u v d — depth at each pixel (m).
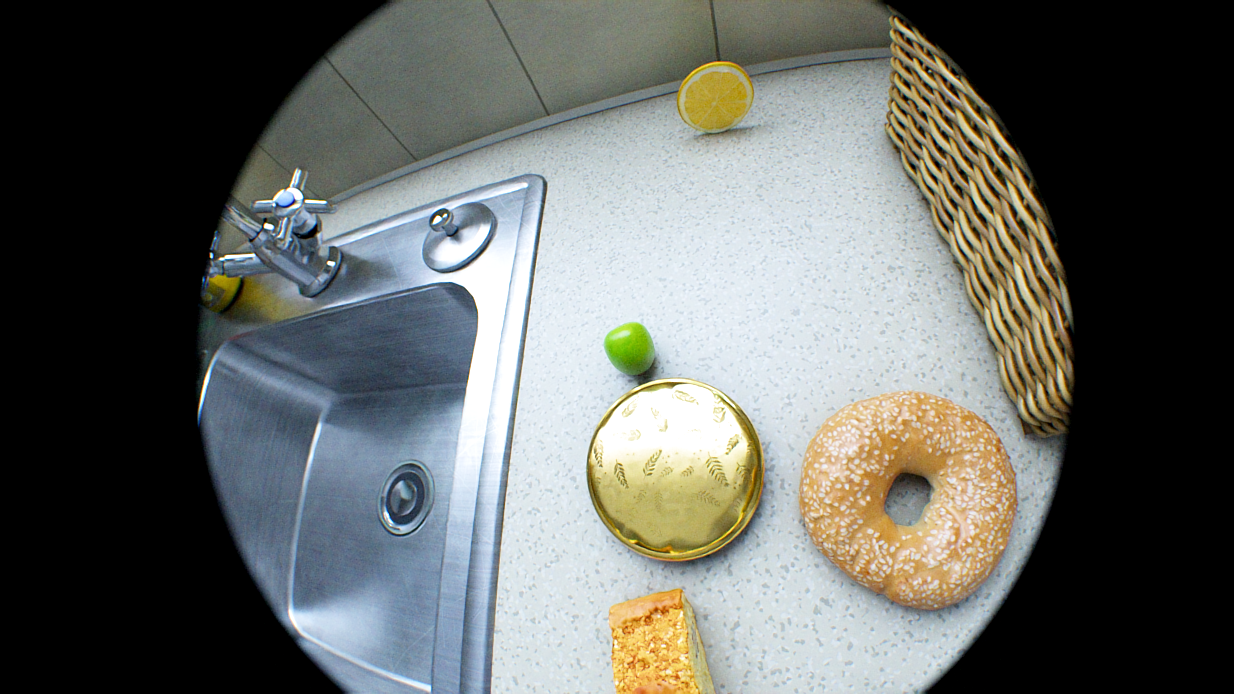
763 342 0.199
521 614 0.180
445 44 0.260
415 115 0.316
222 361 0.385
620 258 0.247
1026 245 0.118
